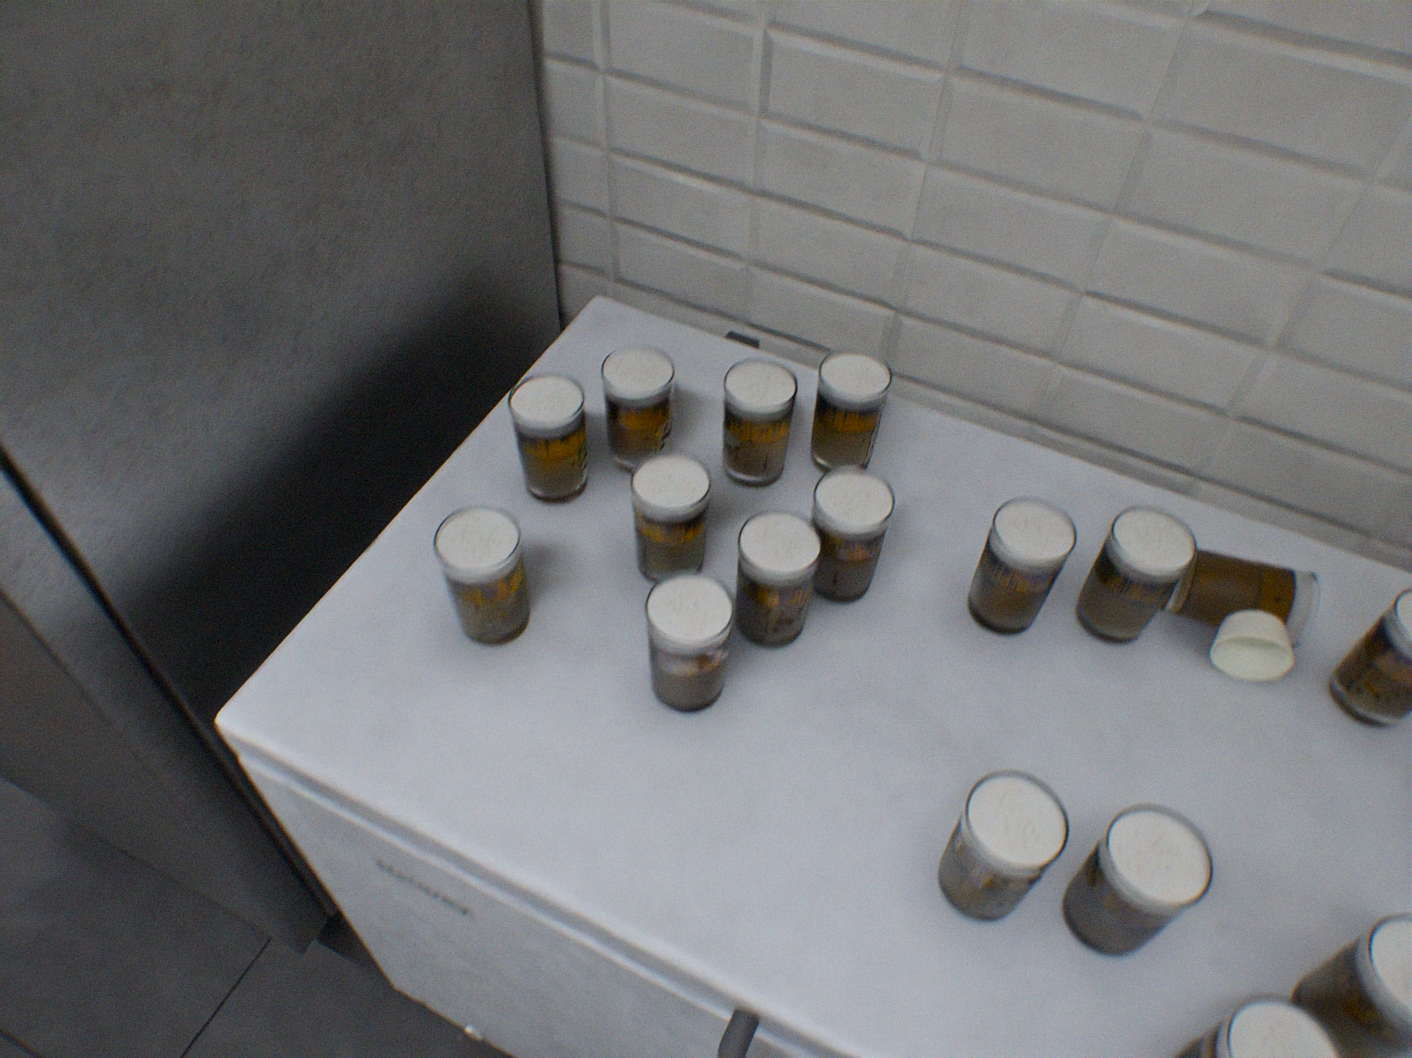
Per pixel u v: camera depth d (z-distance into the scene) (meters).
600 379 1.238
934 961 0.822
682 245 1.354
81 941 1.638
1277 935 0.843
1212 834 0.896
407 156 1.074
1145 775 0.930
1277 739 0.957
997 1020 0.795
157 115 0.792
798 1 1.060
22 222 0.725
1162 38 0.935
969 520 1.115
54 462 0.820
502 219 1.279
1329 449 1.143
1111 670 0.999
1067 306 1.165
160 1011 1.577
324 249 1.011
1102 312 1.151
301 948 1.494
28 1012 1.571
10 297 0.737
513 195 1.282
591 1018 1.091
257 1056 1.542
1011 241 1.140
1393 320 1.017
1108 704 0.975
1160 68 0.953
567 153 1.333
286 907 1.411
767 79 1.136
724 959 0.818
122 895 1.686
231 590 1.068
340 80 0.950
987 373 1.278
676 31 1.145
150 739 1.041
